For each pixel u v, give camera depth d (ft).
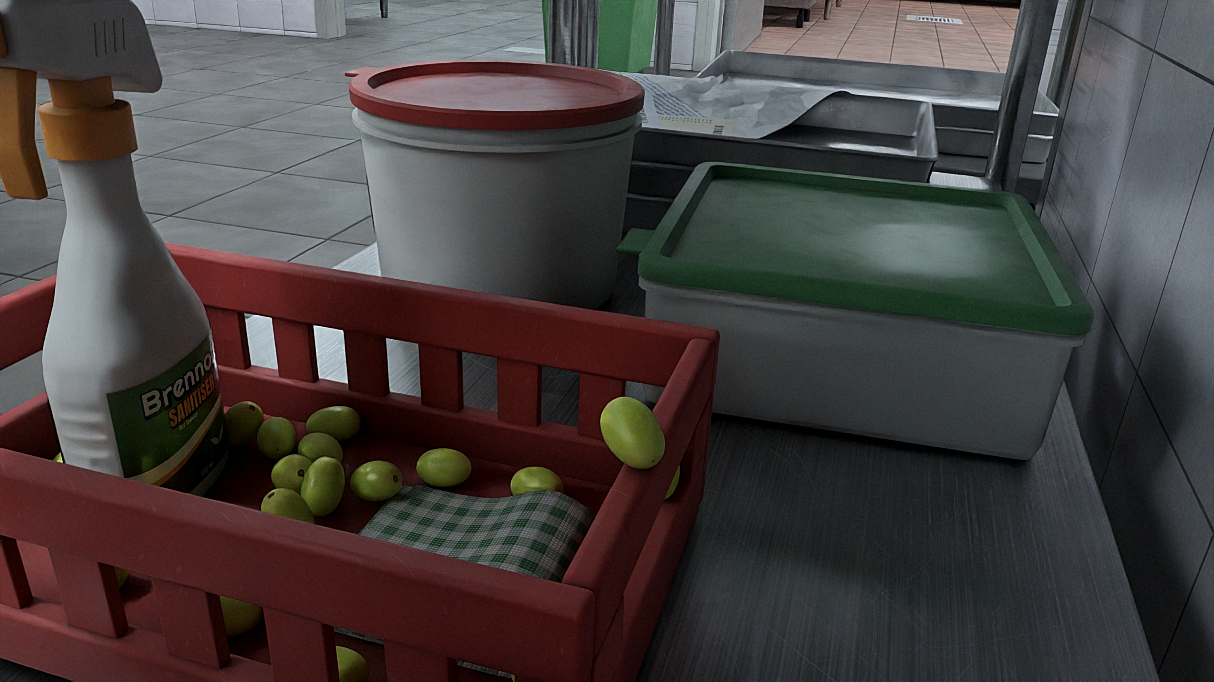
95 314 1.209
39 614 1.077
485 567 0.864
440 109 1.863
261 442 1.503
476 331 1.464
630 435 0.997
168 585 0.981
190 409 1.351
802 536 1.467
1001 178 3.527
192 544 0.927
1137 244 2.330
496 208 1.965
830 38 13.568
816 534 1.473
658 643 1.240
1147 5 2.593
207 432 1.406
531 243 2.021
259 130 6.889
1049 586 1.378
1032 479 1.644
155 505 0.929
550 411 1.795
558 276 2.091
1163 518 1.846
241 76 8.876
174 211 5.087
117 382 1.225
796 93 3.255
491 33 12.471
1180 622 1.675
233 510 0.926
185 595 0.979
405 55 10.437
